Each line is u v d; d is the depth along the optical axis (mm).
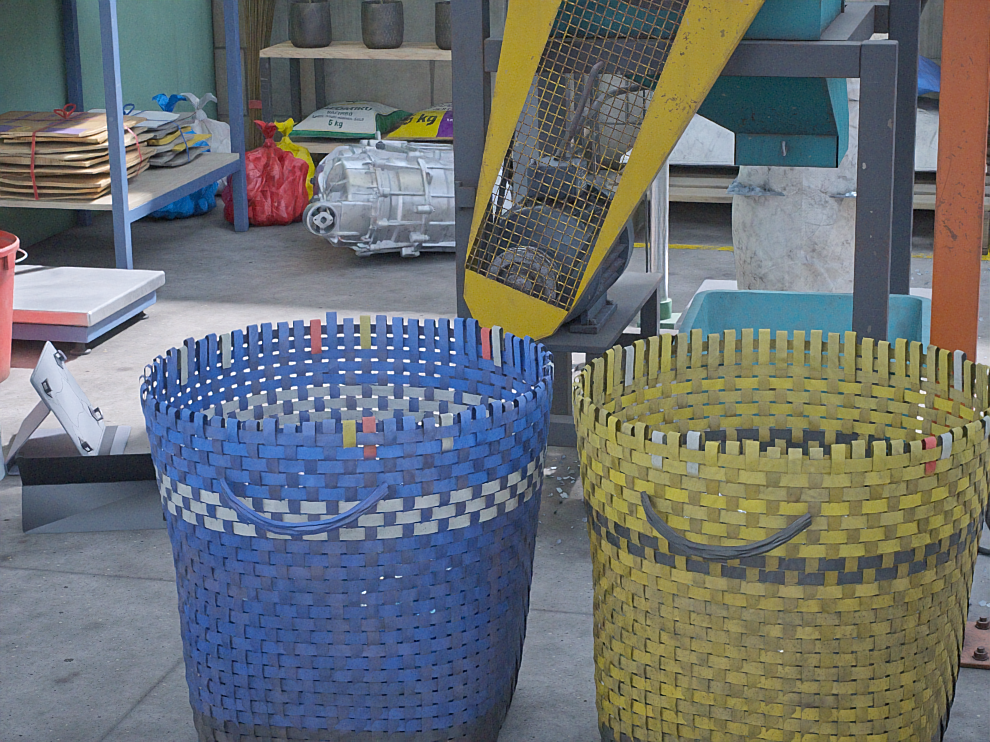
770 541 2167
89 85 5817
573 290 3081
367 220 5099
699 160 5582
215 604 2406
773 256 4138
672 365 2620
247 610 2383
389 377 2751
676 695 2333
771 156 3240
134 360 4387
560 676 2795
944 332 2731
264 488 2314
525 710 2694
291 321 4688
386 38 6026
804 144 3222
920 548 2234
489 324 3127
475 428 2320
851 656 2249
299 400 2751
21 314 4411
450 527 2351
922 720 2322
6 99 5351
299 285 5028
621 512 2306
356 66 6572
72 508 3375
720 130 5639
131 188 5111
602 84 6393
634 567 2318
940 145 2669
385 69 6551
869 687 2262
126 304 4548
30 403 4090
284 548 2335
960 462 2232
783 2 3004
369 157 5153
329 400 2758
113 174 4865
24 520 3368
